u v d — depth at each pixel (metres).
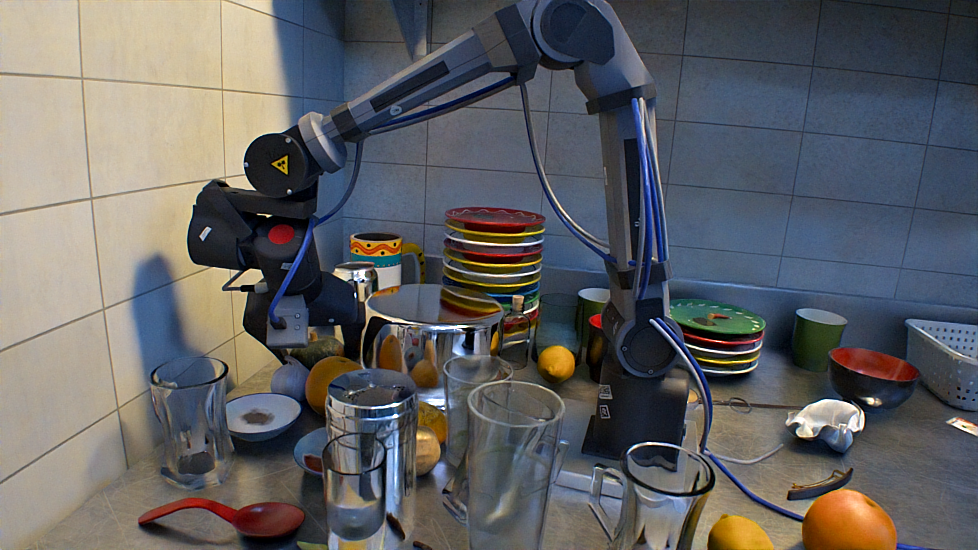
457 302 0.720
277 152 0.478
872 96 0.821
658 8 0.843
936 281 0.870
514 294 0.807
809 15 0.809
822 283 0.903
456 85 0.481
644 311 0.502
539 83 0.901
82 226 0.455
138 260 0.526
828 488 0.527
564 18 0.439
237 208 0.502
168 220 0.563
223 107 0.633
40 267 0.417
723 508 0.506
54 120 0.414
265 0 0.687
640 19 0.852
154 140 0.530
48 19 0.395
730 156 0.880
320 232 0.926
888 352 0.891
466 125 0.937
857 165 0.850
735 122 0.866
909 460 0.590
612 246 0.529
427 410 0.588
